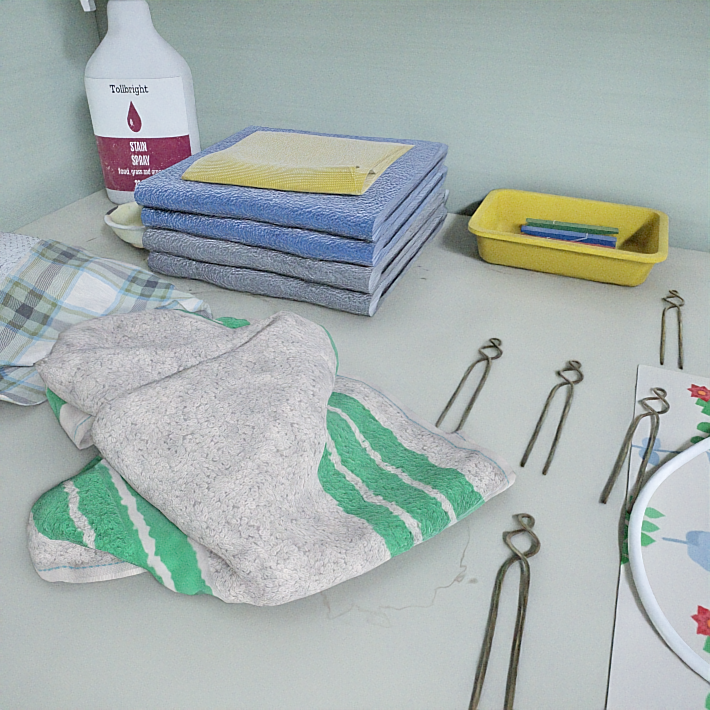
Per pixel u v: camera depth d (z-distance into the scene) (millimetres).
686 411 403
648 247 580
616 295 531
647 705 249
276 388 322
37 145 696
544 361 450
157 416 306
